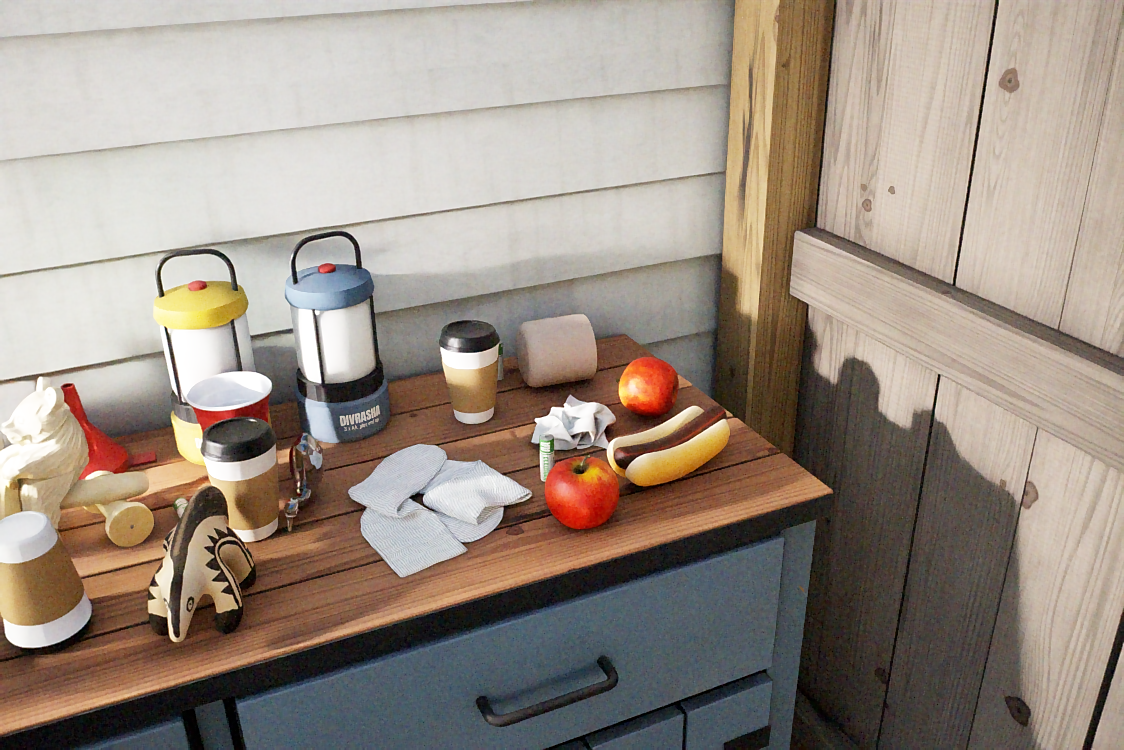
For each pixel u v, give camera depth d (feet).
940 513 3.935
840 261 4.001
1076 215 3.099
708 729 3.406
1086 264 3.103
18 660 2.550
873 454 4.246
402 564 2.885
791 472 3.330
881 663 4.477
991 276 3.463
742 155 4.185
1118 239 2.983
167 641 2.613
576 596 2.938
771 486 3.254
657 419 3.681
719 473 3.333
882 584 4.362
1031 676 3.654
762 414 4.590
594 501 2.959
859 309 3.953
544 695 3.007
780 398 4.599
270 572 2.879
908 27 3.584
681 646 3.180
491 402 3.647
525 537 3.019
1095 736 3.432
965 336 3.464
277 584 2.829
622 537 3.011
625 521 3.087
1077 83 3.001
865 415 4.245
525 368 3.875
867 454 4.283
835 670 4.825
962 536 3.846
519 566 2.889
